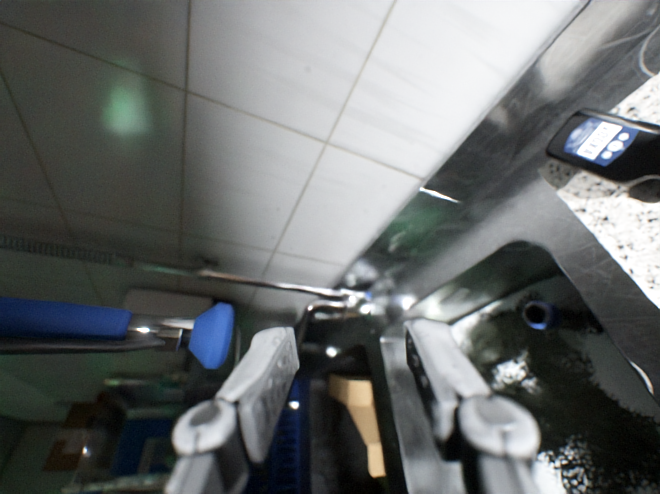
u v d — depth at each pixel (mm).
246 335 1040
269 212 526
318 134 404
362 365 944
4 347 180
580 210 340
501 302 555
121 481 1138
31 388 1478
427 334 76
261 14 290
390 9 293
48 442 2392
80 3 273
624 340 282
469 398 53
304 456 937
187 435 52
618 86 331
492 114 379
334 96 362
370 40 315
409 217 539
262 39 307
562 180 366
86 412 1477
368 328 726
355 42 315
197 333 259
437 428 56
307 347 955
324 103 368
